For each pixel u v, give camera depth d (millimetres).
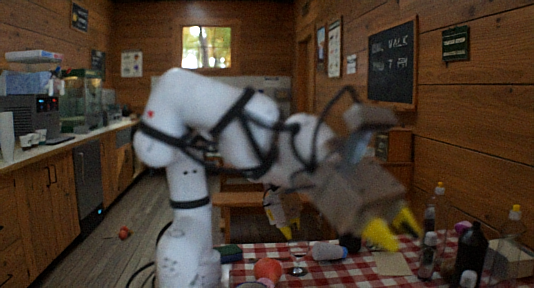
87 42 4161
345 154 478
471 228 825
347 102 2961
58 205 2347
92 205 2997
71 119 3234
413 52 1794
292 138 493
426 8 1642
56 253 2260
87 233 2881
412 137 1862
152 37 5288
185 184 667
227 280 951
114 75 5306
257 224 3397
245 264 1084
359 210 411
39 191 2074
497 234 1164
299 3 4902
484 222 1246
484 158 1259
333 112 3376
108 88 5045
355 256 1137
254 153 539
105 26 4793
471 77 1328
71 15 3570
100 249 2677
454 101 1461
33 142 2189
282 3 5432
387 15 2111
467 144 1372
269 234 3153
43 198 2125
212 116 514
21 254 1805
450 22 1447
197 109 514
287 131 499
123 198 4085
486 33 1208
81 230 2755
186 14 5294
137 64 5312
